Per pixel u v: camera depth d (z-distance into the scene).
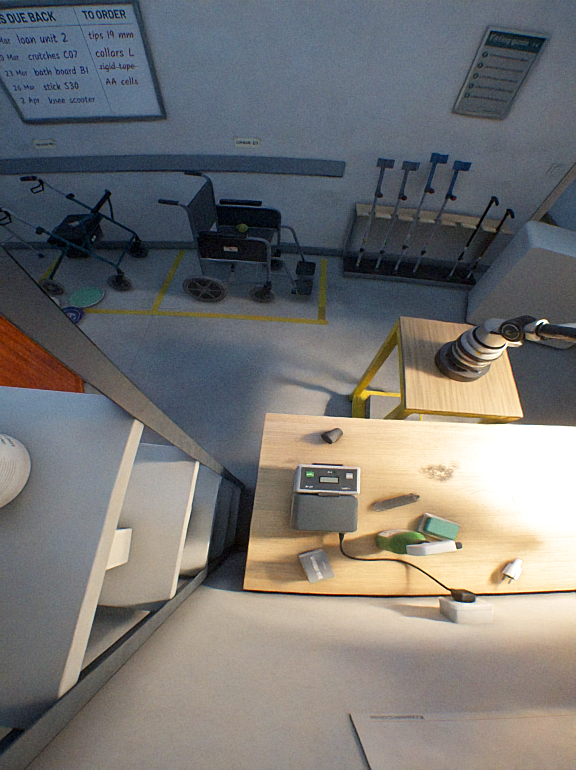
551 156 1.692
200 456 0.653
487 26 1.161
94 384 0.255
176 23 1.229
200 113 1.640
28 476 0.304
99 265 2.615
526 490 0.869
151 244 2.693
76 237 1.983
